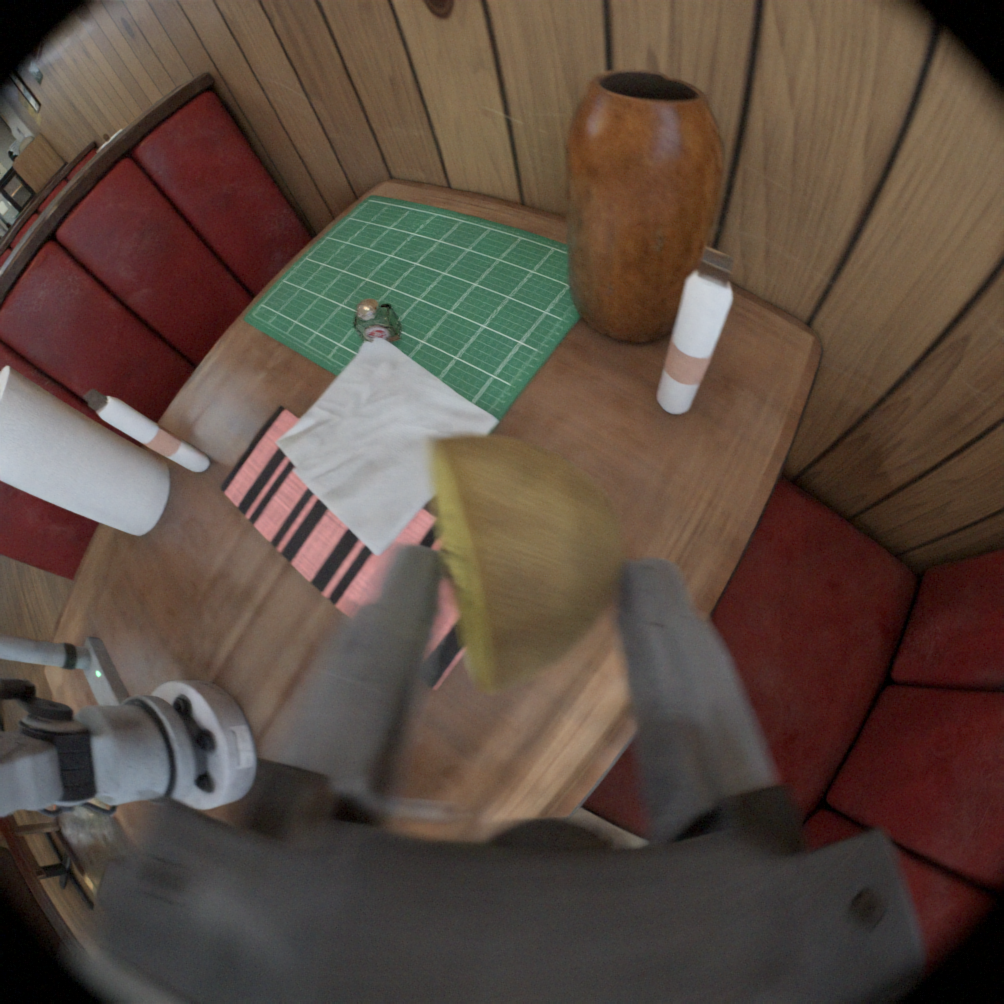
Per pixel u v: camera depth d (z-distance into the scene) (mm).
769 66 198
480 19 286
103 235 531
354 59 398
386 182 629
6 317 421
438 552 90
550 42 288
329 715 50
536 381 446
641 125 218
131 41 382
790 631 581
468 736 348
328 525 430
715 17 182
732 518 371
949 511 440
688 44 222
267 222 840
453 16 291
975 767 224
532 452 78
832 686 536
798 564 613
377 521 414
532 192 522
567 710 344
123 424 351
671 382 363
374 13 308
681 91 230
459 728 352
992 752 211
